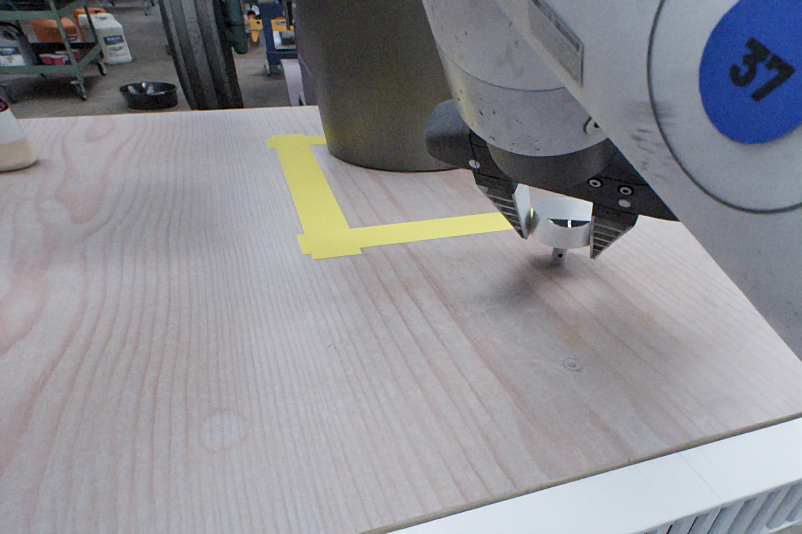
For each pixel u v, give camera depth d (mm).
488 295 328
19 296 307
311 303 313
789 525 259
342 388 256
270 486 210
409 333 293
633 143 98
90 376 256
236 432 231
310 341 284
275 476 214
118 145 516
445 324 301
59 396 244
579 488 219
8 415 234
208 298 313
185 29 3132
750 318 319
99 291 314
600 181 244
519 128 183
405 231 392
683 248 389
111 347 274
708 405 257
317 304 312
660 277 354
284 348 279
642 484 222
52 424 231
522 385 263
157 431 230
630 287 342
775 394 265
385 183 466
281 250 362
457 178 482
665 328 307
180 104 4132
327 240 376
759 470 230
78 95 4223
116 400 244
